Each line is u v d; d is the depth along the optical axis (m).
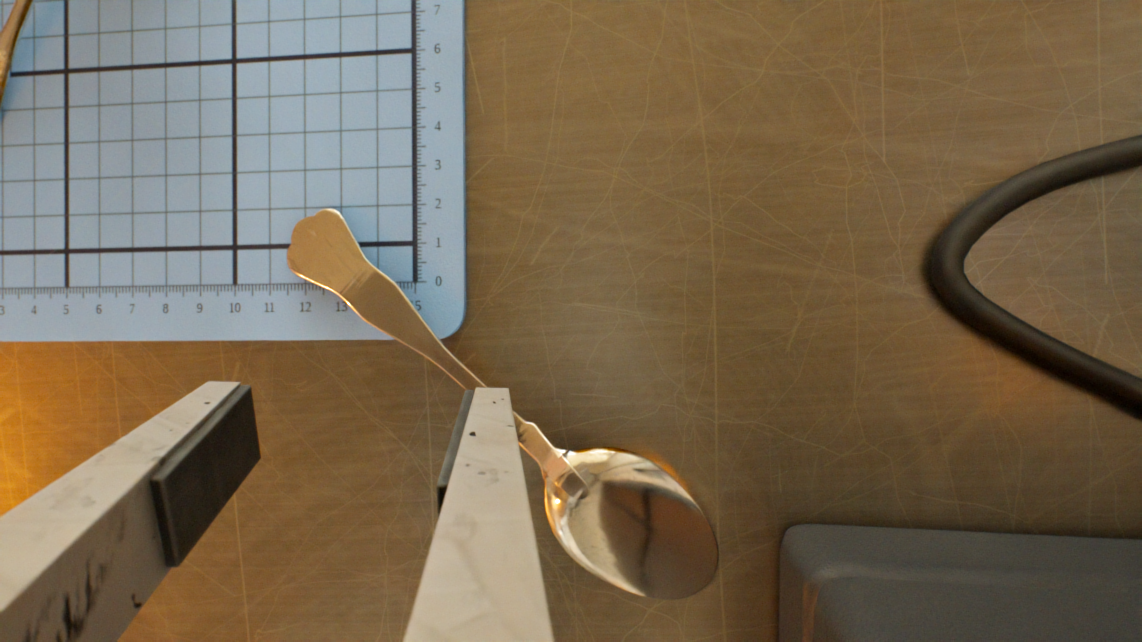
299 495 0.195
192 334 0.196
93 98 0.201
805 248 0.177
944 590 0.125
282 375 0.195
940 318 0.173
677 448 0.181
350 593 0.192
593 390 0.184
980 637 0.106
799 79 0.178
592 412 0.184
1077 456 0.169
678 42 0.182
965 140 0.173
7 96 0.204
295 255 0.190
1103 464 0.168
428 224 0.188
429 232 0.188
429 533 0.190
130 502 0.100
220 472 0.123
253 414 0.136
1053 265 0.170
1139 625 0.112
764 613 0.178
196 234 0.196
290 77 0.193
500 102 0.188
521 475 0.105
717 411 0.180
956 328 0.173
